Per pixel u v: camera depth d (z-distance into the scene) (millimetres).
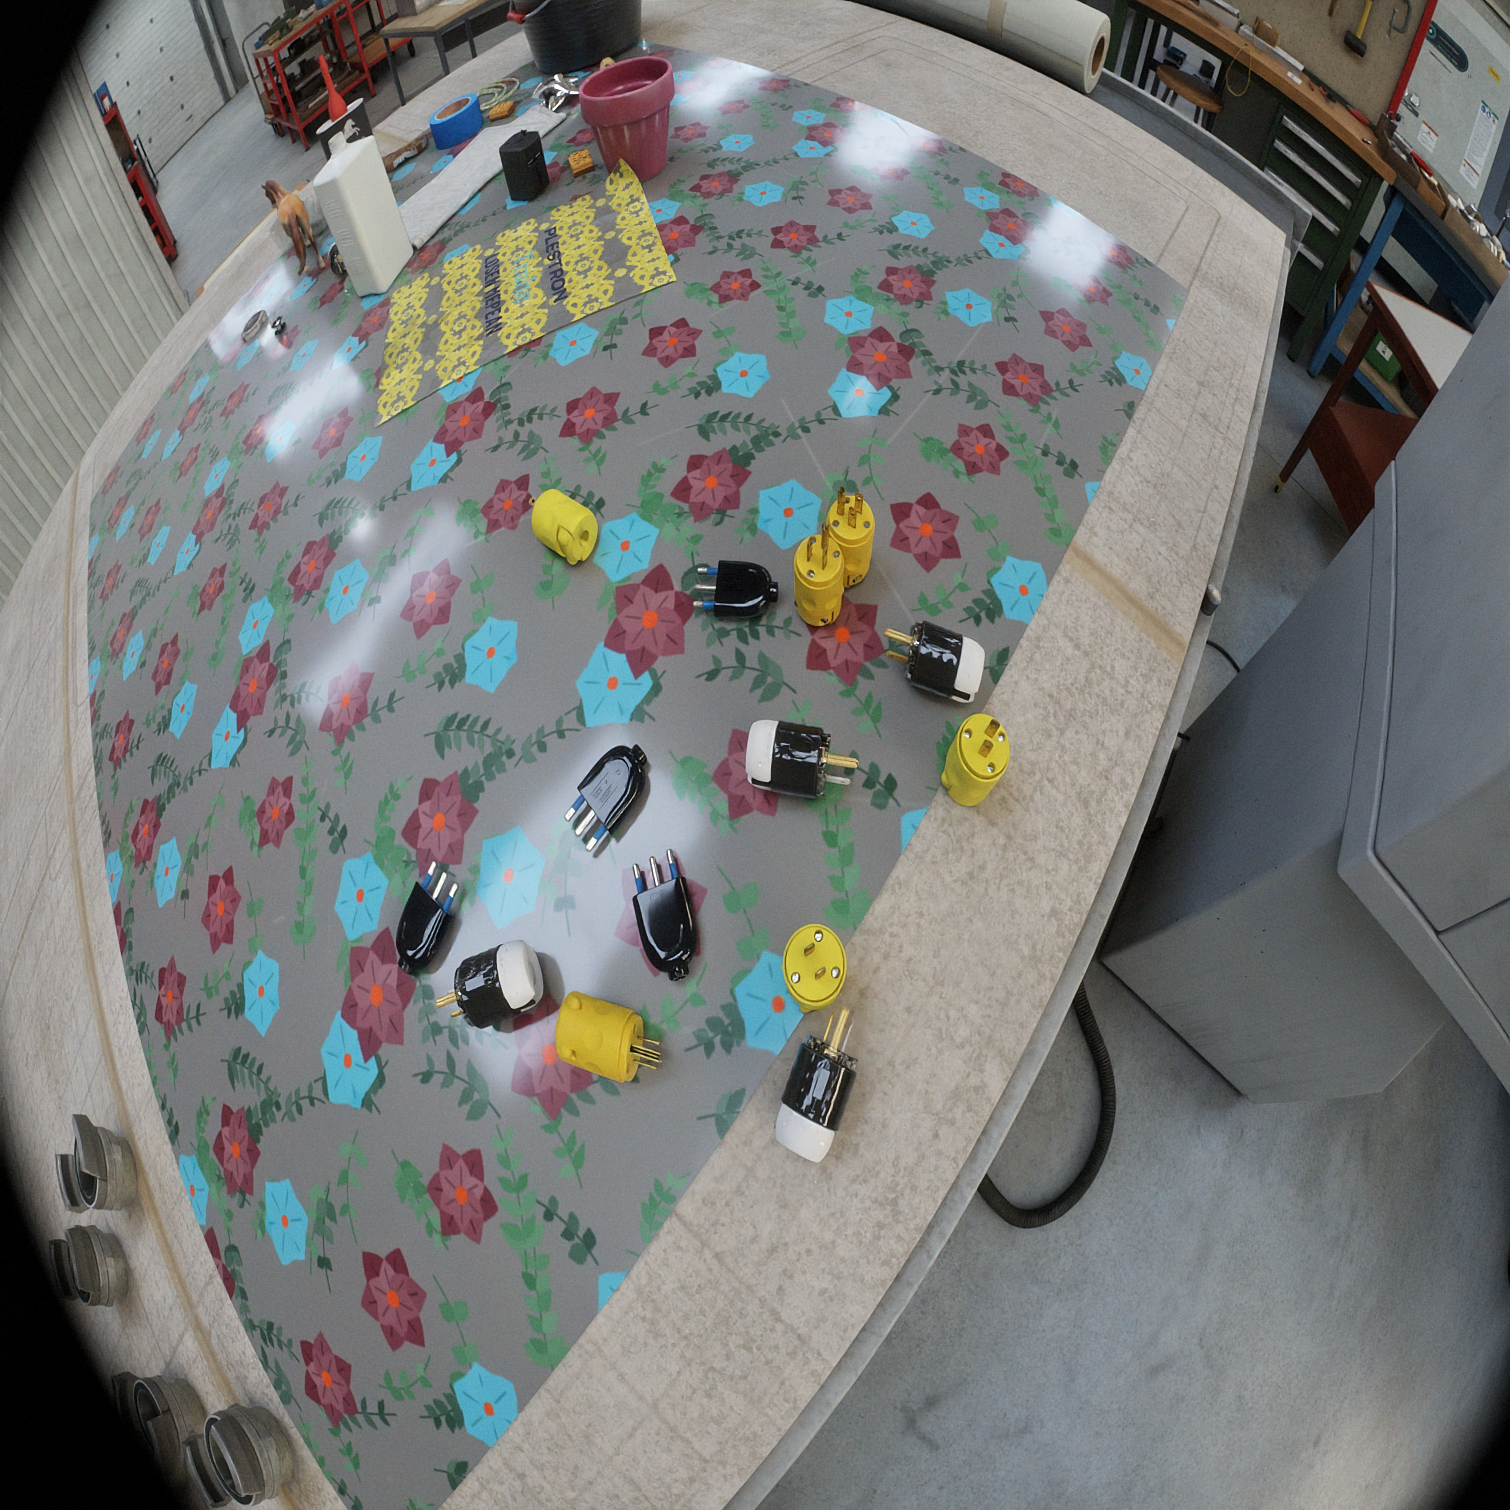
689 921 391
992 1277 928
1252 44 1488
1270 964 724
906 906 413
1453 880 361
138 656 467
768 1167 348
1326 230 1562
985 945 403
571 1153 342
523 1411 269
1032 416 588
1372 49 1218
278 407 616
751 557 513
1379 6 1078
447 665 471
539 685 466
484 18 3856
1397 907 435
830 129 831
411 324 655
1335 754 587
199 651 471
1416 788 397
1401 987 526
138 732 430
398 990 371
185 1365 198
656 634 485
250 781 421
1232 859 763
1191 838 965
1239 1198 943
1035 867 423
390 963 378
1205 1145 996
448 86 1064
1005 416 585
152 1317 204
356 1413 239
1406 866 406
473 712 456
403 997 370
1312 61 1465
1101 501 551
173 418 643
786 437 565
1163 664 487
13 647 469
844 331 626
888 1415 826
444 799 428
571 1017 342
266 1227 281
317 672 466
